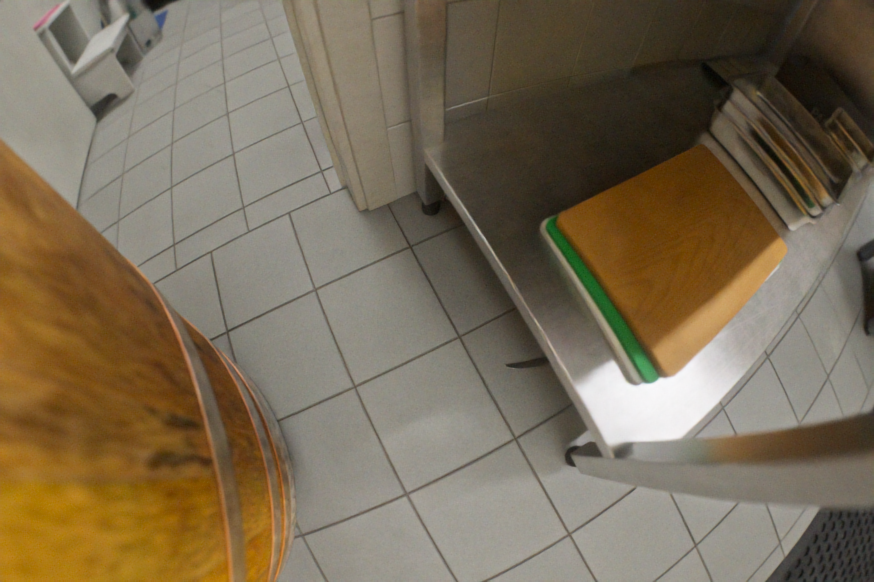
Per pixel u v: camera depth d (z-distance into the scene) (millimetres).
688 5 545
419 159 585
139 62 1113
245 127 854
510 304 656
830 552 364
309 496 511
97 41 827
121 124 916
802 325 631
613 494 512
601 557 465
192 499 205
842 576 316
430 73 422
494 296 662
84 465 115
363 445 551
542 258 470
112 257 252
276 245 702
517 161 538
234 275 673
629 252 428
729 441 209
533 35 511
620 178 531
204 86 959
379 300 656
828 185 482
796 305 442
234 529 252
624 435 375
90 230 235
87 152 853
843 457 91
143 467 165
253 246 701
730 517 469
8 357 87
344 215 731
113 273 233
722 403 568
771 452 151
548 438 558
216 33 1135
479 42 486
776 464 138
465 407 580
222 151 819
